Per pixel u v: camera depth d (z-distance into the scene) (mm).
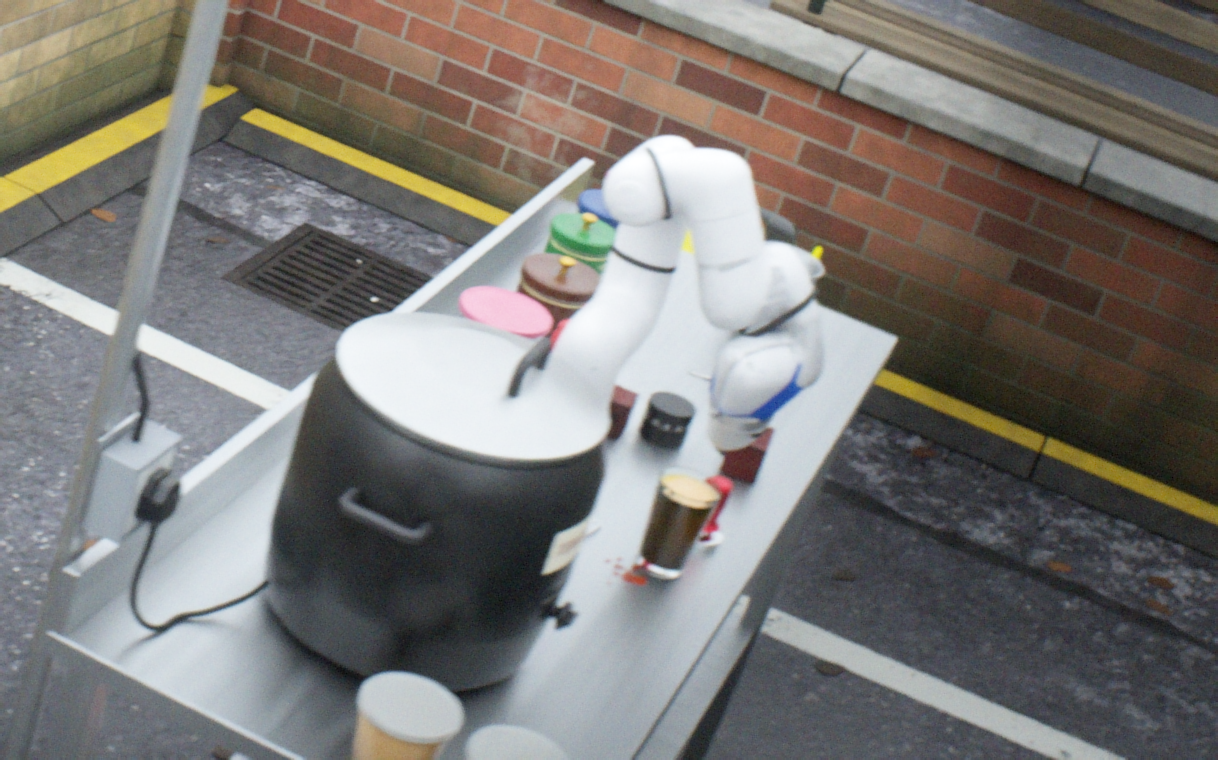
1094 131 6131
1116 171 5130
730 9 5584
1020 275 5249
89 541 4063
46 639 2390
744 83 5474
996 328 5300
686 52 5526
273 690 2340
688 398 3172
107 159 5504
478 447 2276
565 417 2350
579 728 2388
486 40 5758
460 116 5831
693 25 5474
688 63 5529
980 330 5319
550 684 2455
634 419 3079
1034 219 5209
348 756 2262
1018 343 5281
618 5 5550
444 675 2358
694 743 3752
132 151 5591
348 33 5928
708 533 2803
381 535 2310
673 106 5568
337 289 5237
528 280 3220
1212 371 5075
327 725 2303
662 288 2753
